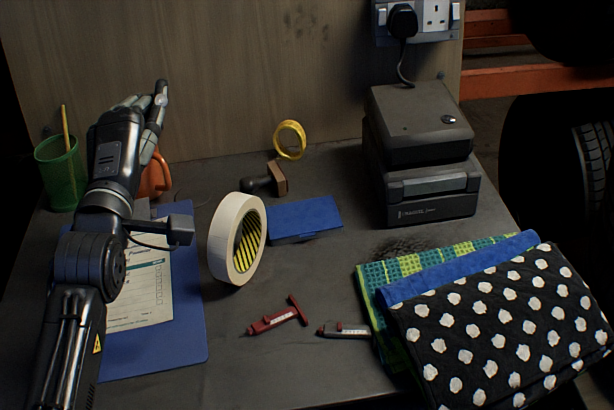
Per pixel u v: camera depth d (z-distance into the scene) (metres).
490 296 0.635
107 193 0.585
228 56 0.917
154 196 0.926
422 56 0.957
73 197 0.915
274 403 0.618
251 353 0.675
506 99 3.023
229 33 0.896
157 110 0.654
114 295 0.549
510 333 0.603
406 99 0.857
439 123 0.803
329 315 0.713
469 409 0.574
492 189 0.887
